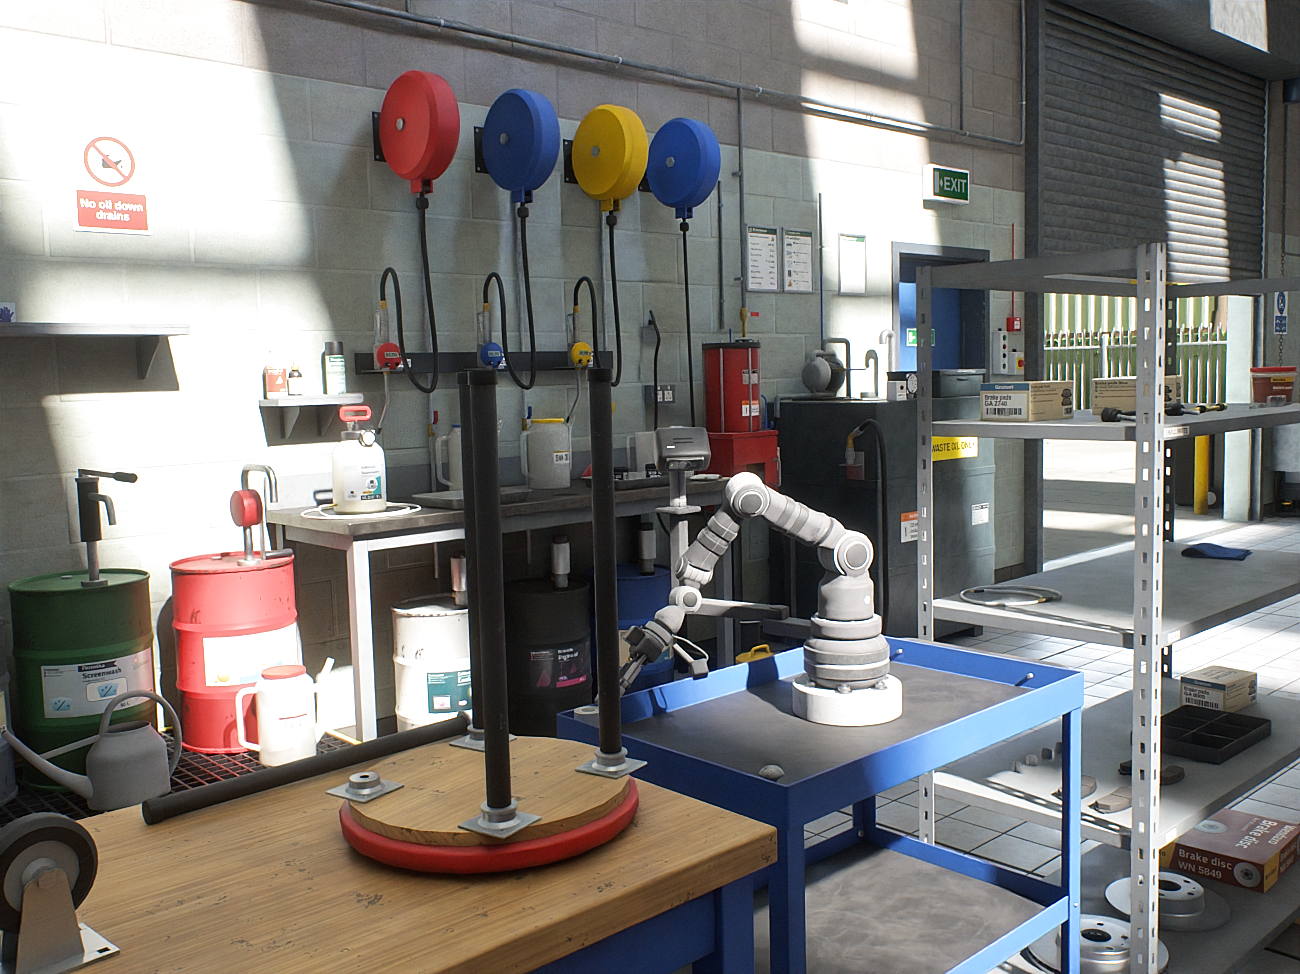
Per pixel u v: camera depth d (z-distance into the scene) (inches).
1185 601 95.81
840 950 72.00
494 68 186.43
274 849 49.70
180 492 156.23
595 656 190.99
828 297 244.84
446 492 168.51
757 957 71.41
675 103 213.05
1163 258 81.77
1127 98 323.15
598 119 188.54
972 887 80.22
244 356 161.22
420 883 45.97
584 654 180.45
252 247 161.24
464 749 56.14
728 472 207.07
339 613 172.74
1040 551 300.87
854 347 251.51
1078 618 90.49
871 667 71.07
